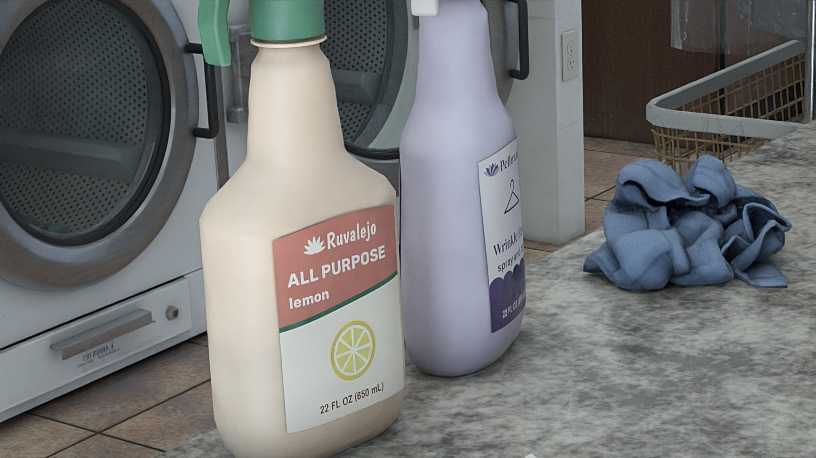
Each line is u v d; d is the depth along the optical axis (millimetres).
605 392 905
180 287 3556
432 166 902
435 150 901
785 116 5310
